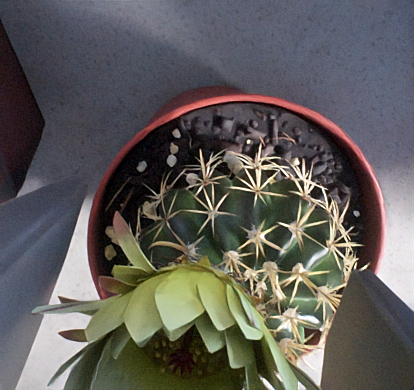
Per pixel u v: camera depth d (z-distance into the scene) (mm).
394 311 88
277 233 116
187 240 116
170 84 178
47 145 181
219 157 123
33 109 169
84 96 178
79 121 180
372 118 186
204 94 154
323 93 182
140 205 137
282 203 119
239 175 124
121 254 140
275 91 181
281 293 112
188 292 84
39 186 184
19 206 79
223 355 105
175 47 176
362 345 90
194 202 122
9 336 76
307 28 177
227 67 178
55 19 171
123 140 182
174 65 177
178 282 87
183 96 165
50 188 89
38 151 181
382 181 192
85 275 193
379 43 180
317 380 210
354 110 185
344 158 138
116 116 180
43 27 172
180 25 174
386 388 81
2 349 74
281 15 175
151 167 136
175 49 176
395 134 188
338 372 96
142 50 175
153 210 137
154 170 136
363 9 177
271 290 119
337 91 183
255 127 134
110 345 90
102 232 142
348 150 136
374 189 136
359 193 141
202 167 120
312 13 176
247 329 78
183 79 178
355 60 180
